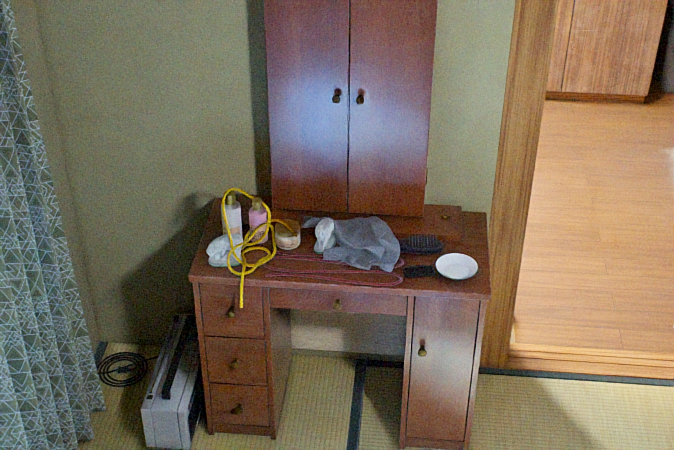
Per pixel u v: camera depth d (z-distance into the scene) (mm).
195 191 2887
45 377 2471
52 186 2464
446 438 2847
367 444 2909
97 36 2621
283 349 2981
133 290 3138
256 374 2771
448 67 2573
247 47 2597
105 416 3002
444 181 2781
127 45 2628
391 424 2974
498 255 2914
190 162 2828
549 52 2520
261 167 2814
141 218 2965
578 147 4307
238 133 2755
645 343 3268
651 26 4364
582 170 4152
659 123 4481
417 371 2702
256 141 2765
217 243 2571
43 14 2599
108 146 2824
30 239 2323
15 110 2207
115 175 2882
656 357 3213
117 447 2900
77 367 2678
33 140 2375
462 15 2485
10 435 2329
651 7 4313
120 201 2935
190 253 3026
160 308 3172
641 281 3538
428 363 2681
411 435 2854
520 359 3210
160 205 2929
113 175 2882
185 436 2850
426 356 2666
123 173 2875
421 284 2542
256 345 2705
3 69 2150
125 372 3149
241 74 2645
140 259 3060
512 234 2864
